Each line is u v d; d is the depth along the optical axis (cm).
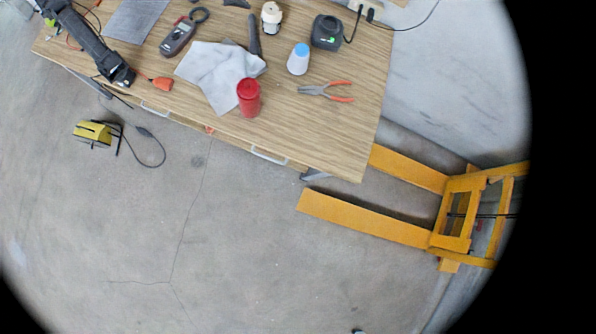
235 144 137.1
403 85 111.2
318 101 74.9
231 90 74.9
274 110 74.9
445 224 125.8
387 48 78.2
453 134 124.1
